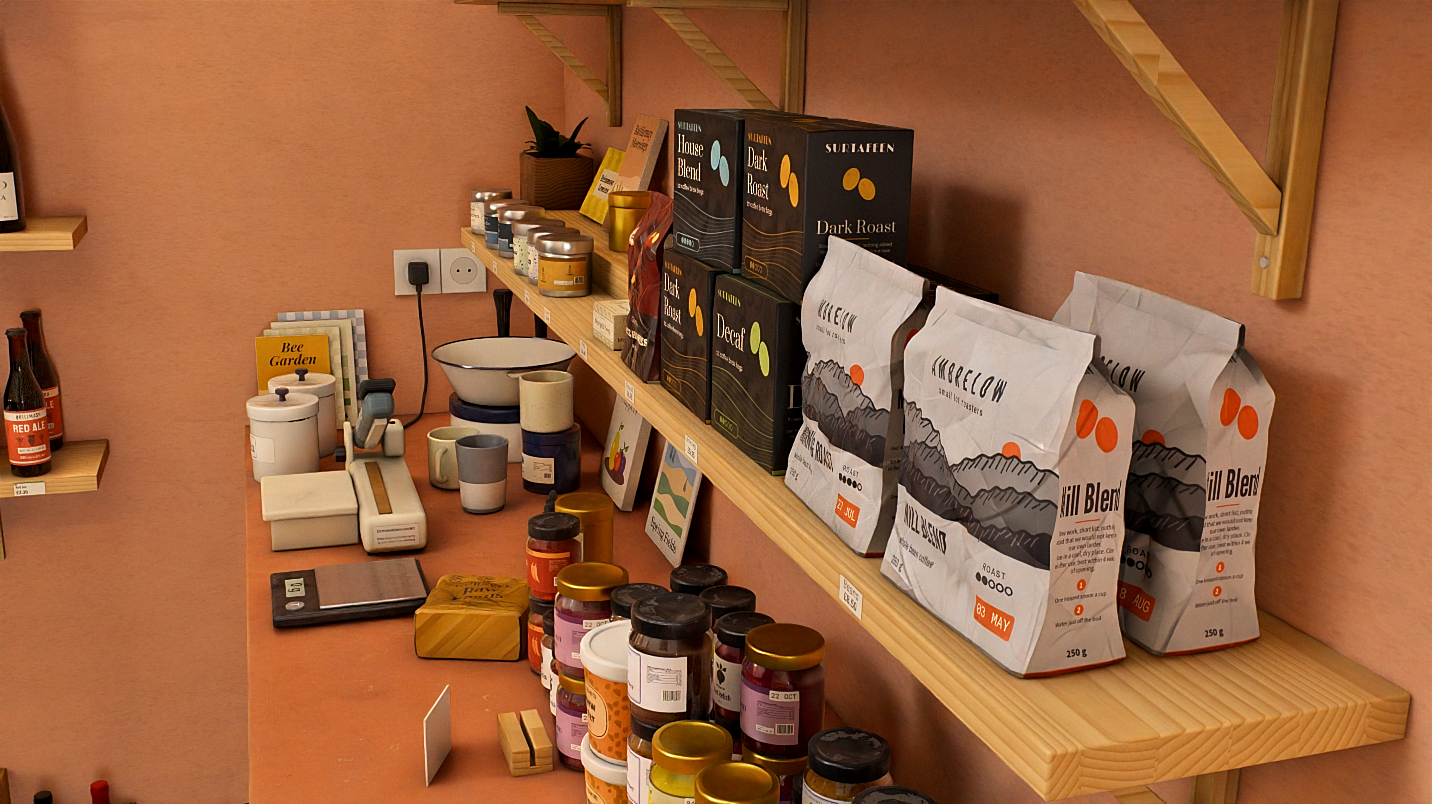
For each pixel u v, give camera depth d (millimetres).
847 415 912
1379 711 716
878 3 1275
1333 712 705
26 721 2519
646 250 1314
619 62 2144
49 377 2335
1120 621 785
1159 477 753
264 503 1906
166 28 2309
